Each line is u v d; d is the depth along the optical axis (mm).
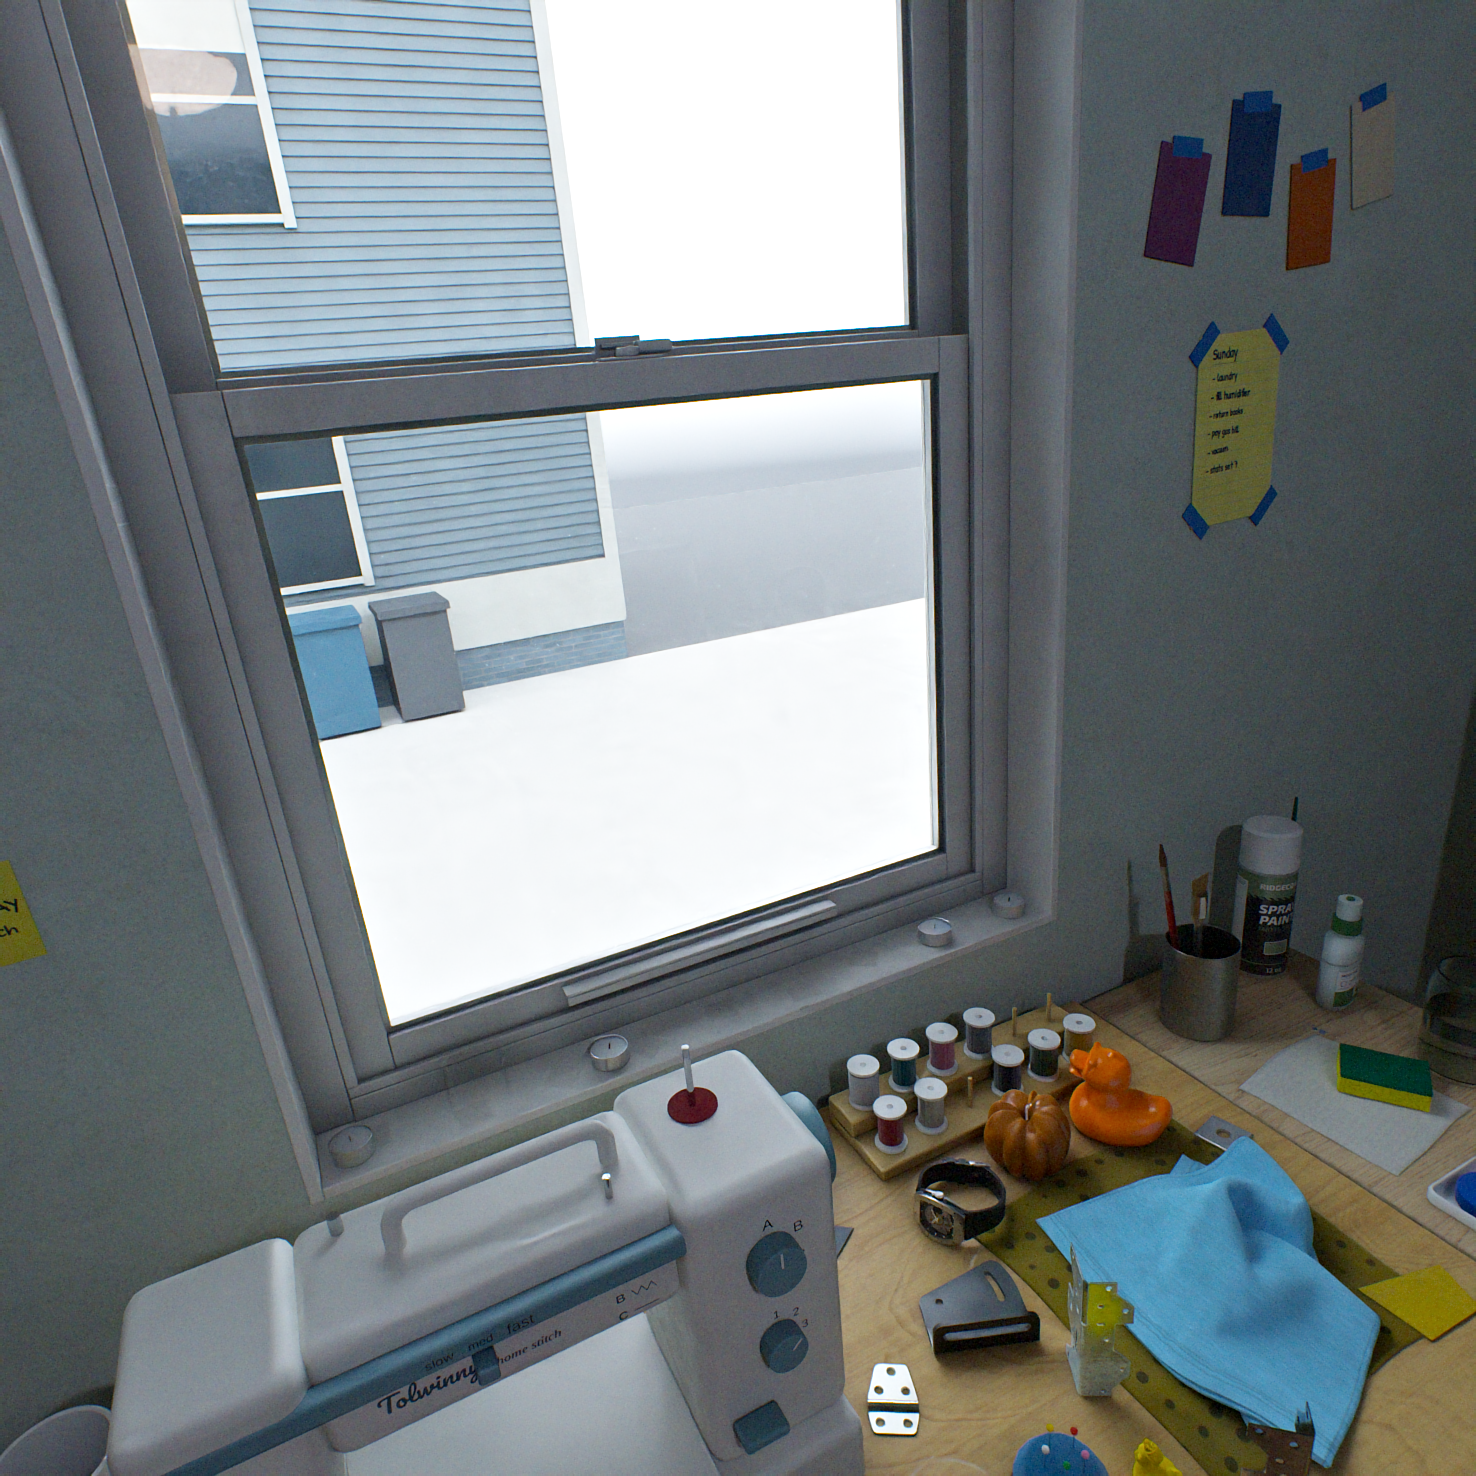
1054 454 979
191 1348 502
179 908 725
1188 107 923
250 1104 791
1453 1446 673
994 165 933
